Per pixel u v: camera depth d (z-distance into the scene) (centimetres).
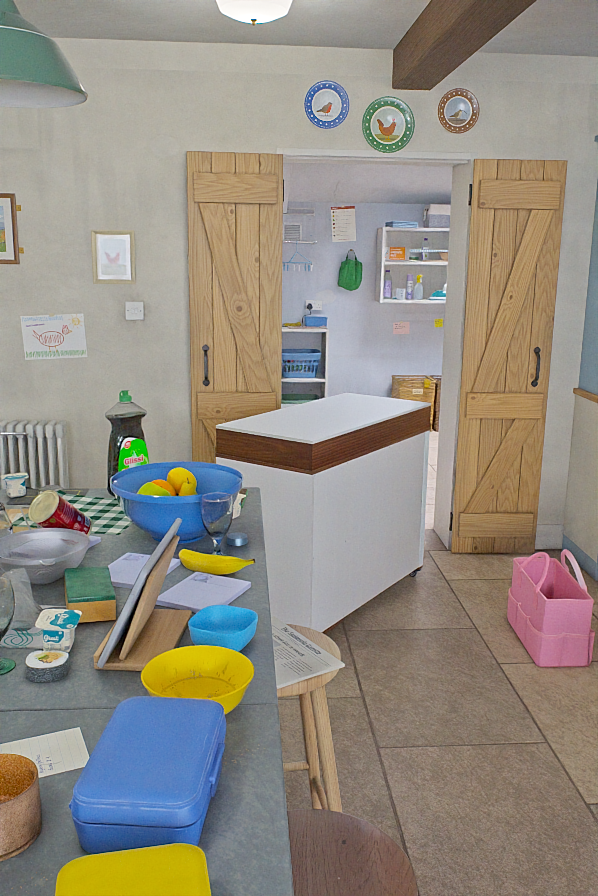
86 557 169.8
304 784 245.4
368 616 359.6
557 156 398.2
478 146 394.3
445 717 282.1
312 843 127.9
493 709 287.5
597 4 308.2
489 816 232.6
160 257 394.9
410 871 122.1
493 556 433.5
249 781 98.9
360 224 724.2
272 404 406.9
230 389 404.7
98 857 75.7
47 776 99.2
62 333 399.5
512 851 219.1
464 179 406.7
